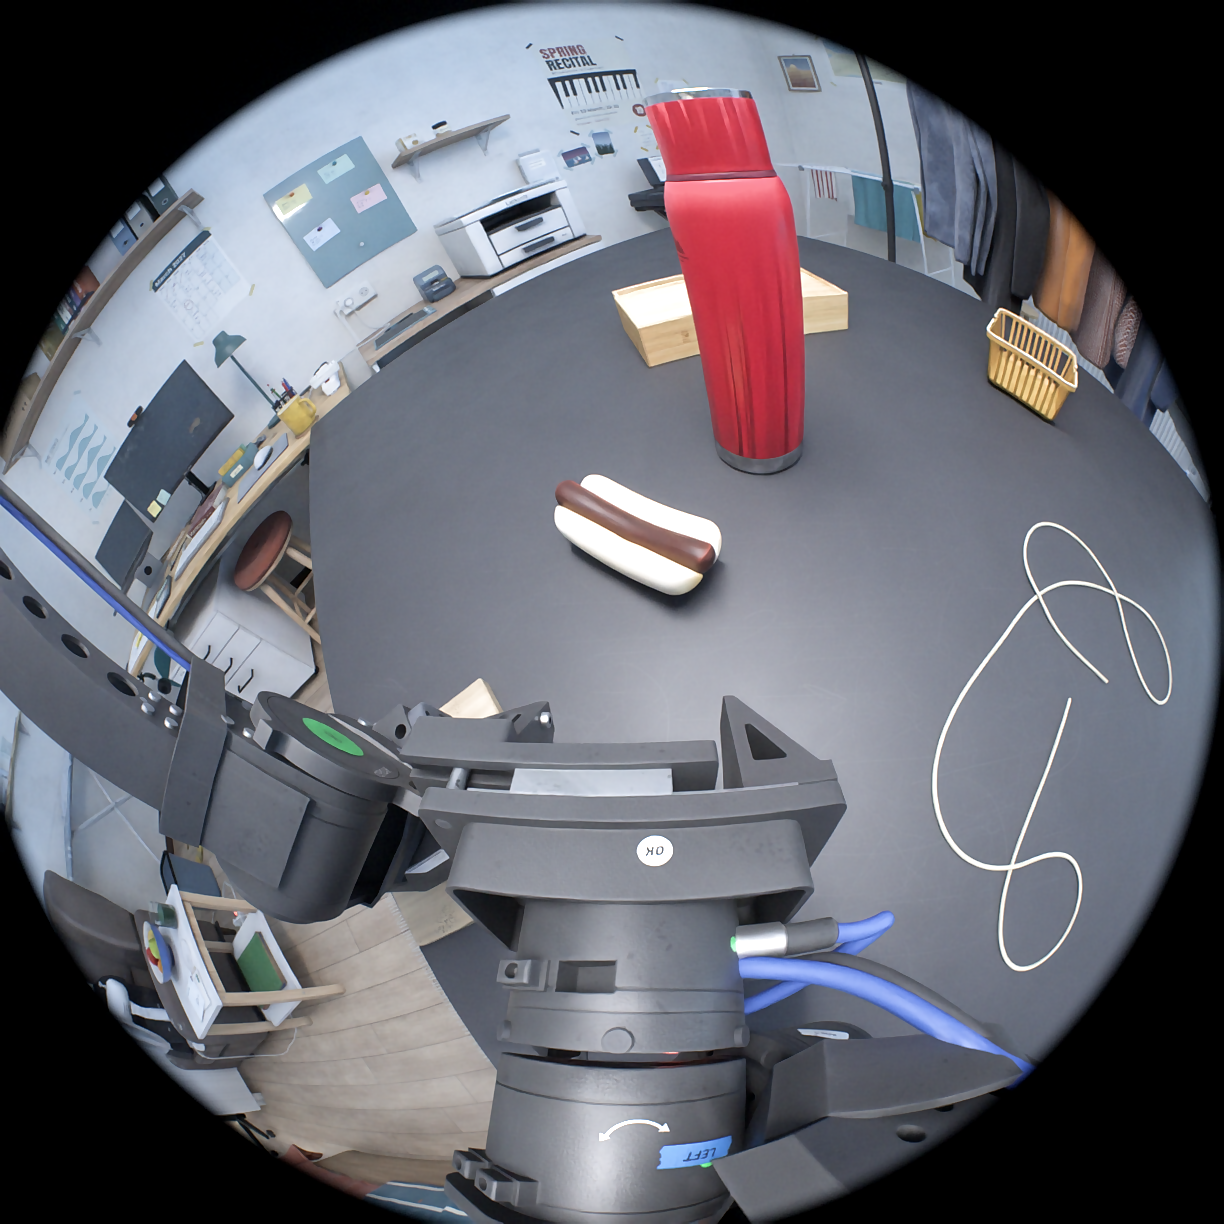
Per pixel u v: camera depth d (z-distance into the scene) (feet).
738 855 0.266
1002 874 0.496
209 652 3.419
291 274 2.950
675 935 0.233
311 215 2.464
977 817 0.589
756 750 0.473
